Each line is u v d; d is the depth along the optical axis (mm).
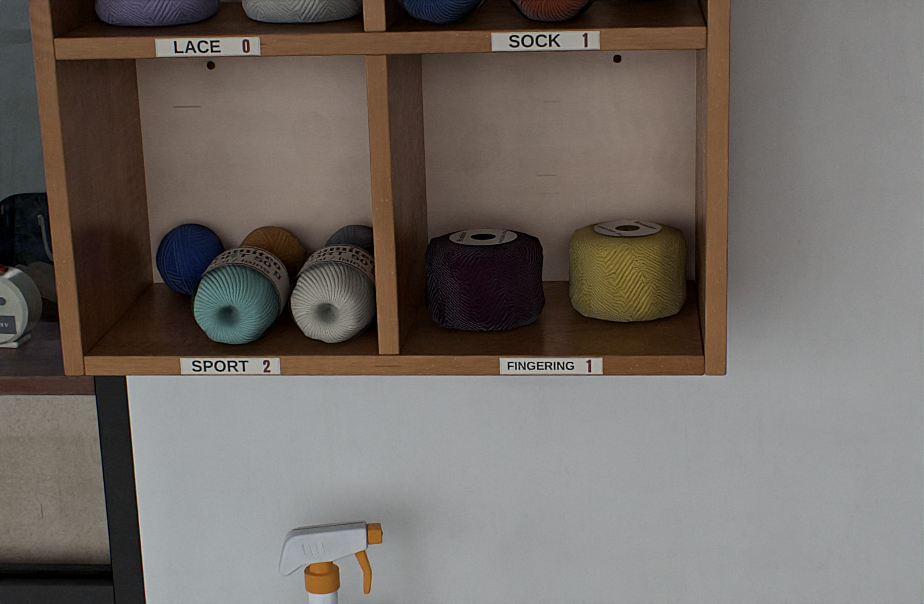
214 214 1708
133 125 1665
